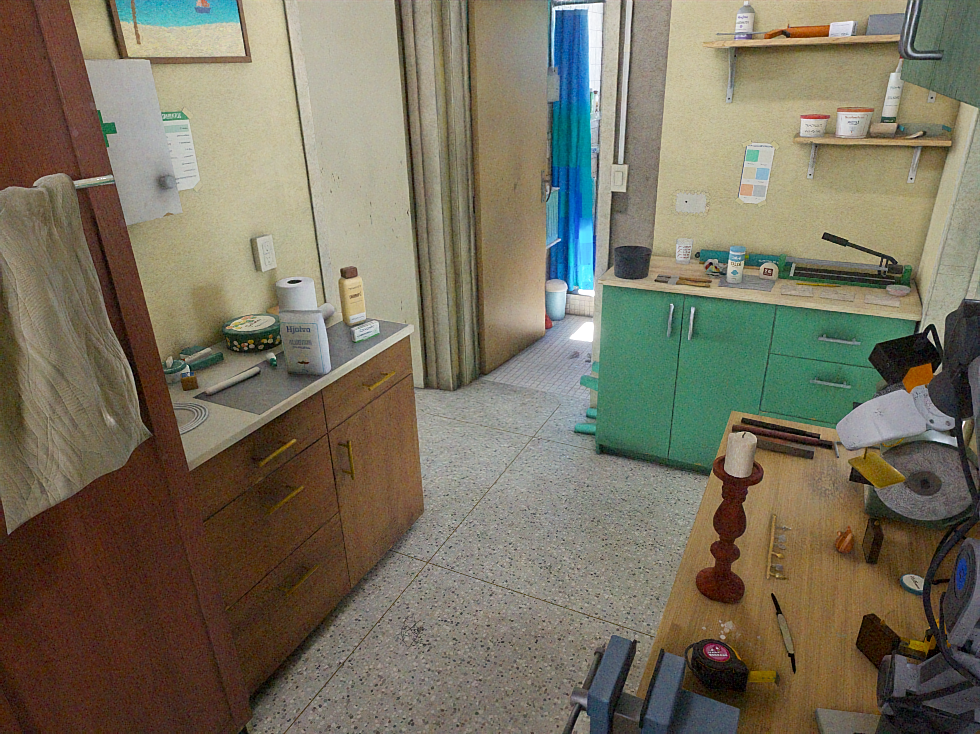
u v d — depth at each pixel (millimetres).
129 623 1397
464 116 3269
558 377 3869
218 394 1809
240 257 2196
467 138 3308
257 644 1833
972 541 529
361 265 3596
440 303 3529
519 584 2325
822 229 2684
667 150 2829
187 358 1956
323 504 2000
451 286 3529
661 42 2745
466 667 2007
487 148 3435
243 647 1783
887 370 831
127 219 1647
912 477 1105
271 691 1944
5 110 1031
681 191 2866
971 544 530
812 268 2718
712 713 767
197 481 1547
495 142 3486
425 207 3332
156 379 1349
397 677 1980
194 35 1897
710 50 2613
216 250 2103
